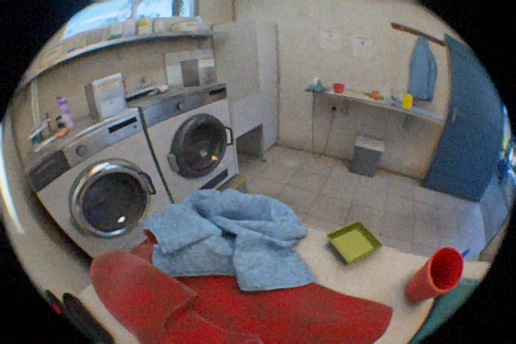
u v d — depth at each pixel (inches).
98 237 28.45
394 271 11.28
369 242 13.84
